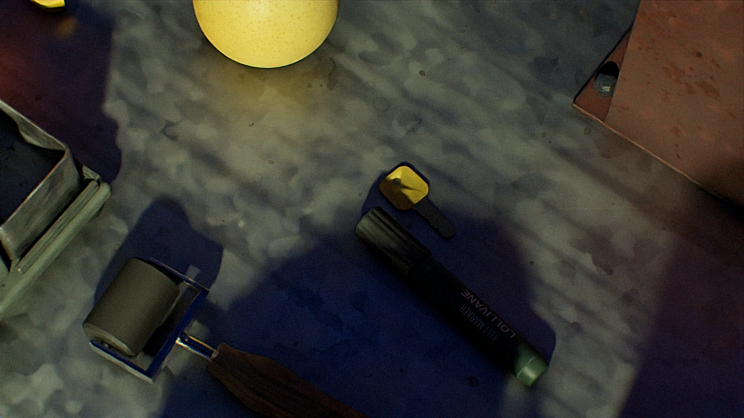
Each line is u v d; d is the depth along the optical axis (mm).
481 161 954
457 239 934
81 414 893
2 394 898
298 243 933
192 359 906
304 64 979
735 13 790
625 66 893
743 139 875
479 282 924
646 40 859
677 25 829
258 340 910
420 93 971
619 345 909
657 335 911
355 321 914
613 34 987
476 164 953
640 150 956
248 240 934
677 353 907
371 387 899
